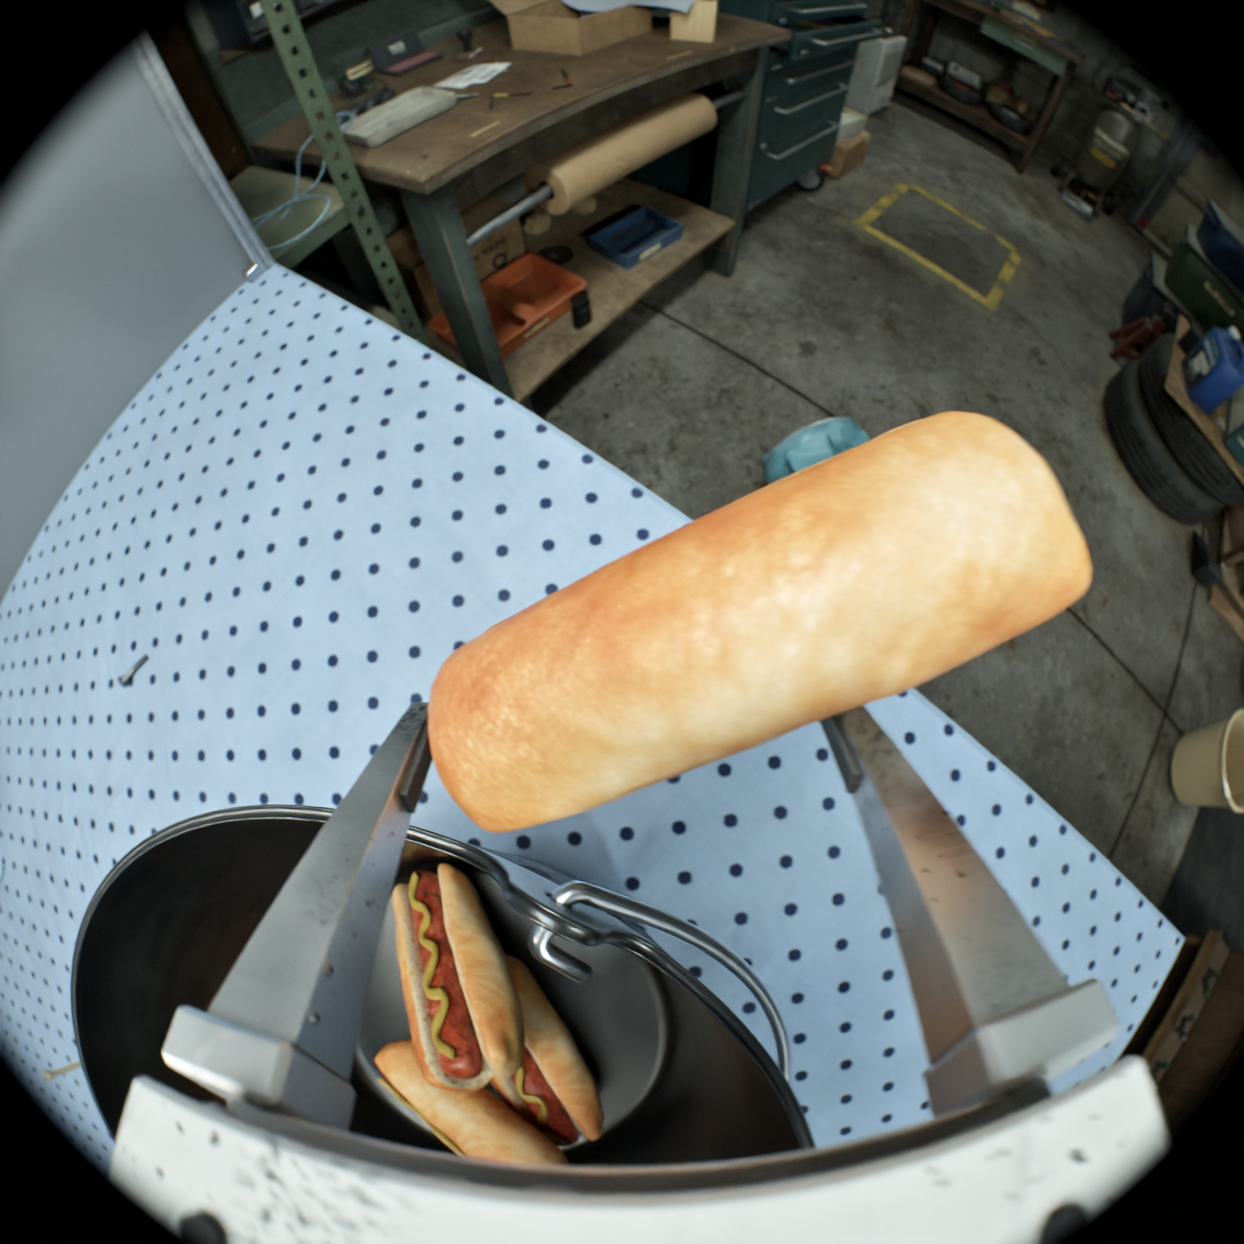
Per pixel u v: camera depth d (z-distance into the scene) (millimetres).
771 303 1544
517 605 411
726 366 1475
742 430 1417
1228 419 982
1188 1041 546
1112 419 1375
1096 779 1144
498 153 647
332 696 396
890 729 381
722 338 1504
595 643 102
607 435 1419
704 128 896
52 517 459
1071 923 329
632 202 1379
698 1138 226
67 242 286
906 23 1502
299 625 411
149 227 367
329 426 461
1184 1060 516
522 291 1273
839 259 1610
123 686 394
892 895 93
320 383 476
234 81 524
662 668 96
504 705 110
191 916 198
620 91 655
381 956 340
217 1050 53
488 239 1153
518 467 442
